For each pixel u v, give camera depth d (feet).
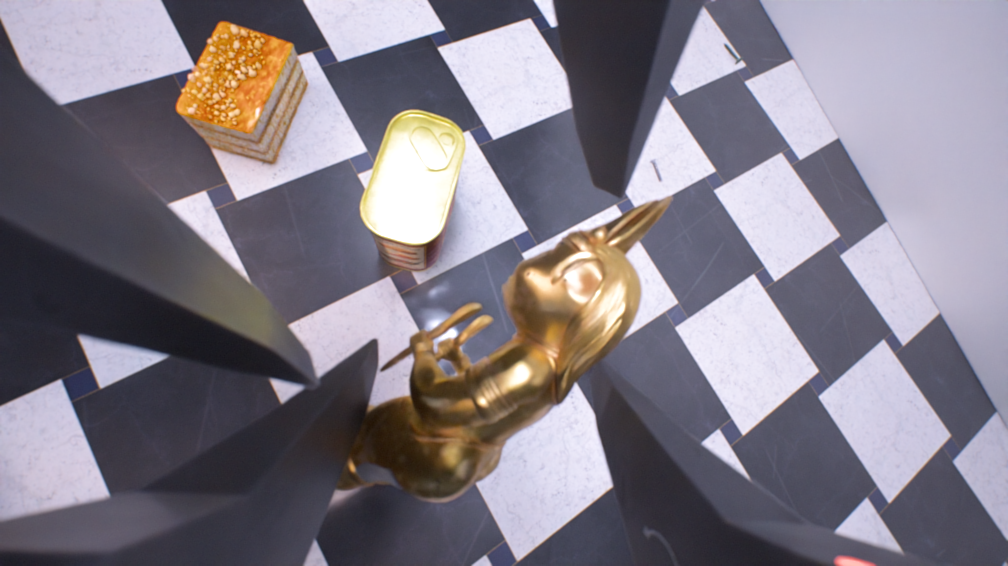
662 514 0.269
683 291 1.243
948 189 1.305
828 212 1.443
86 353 0.898
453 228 1.144
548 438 1.053
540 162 1.255
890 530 1.183
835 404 1.252
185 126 1.064
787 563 0.178
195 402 0.916
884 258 1.442
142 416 0.890
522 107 1.292
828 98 1.537
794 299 1.319
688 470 0.249
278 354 0.210
